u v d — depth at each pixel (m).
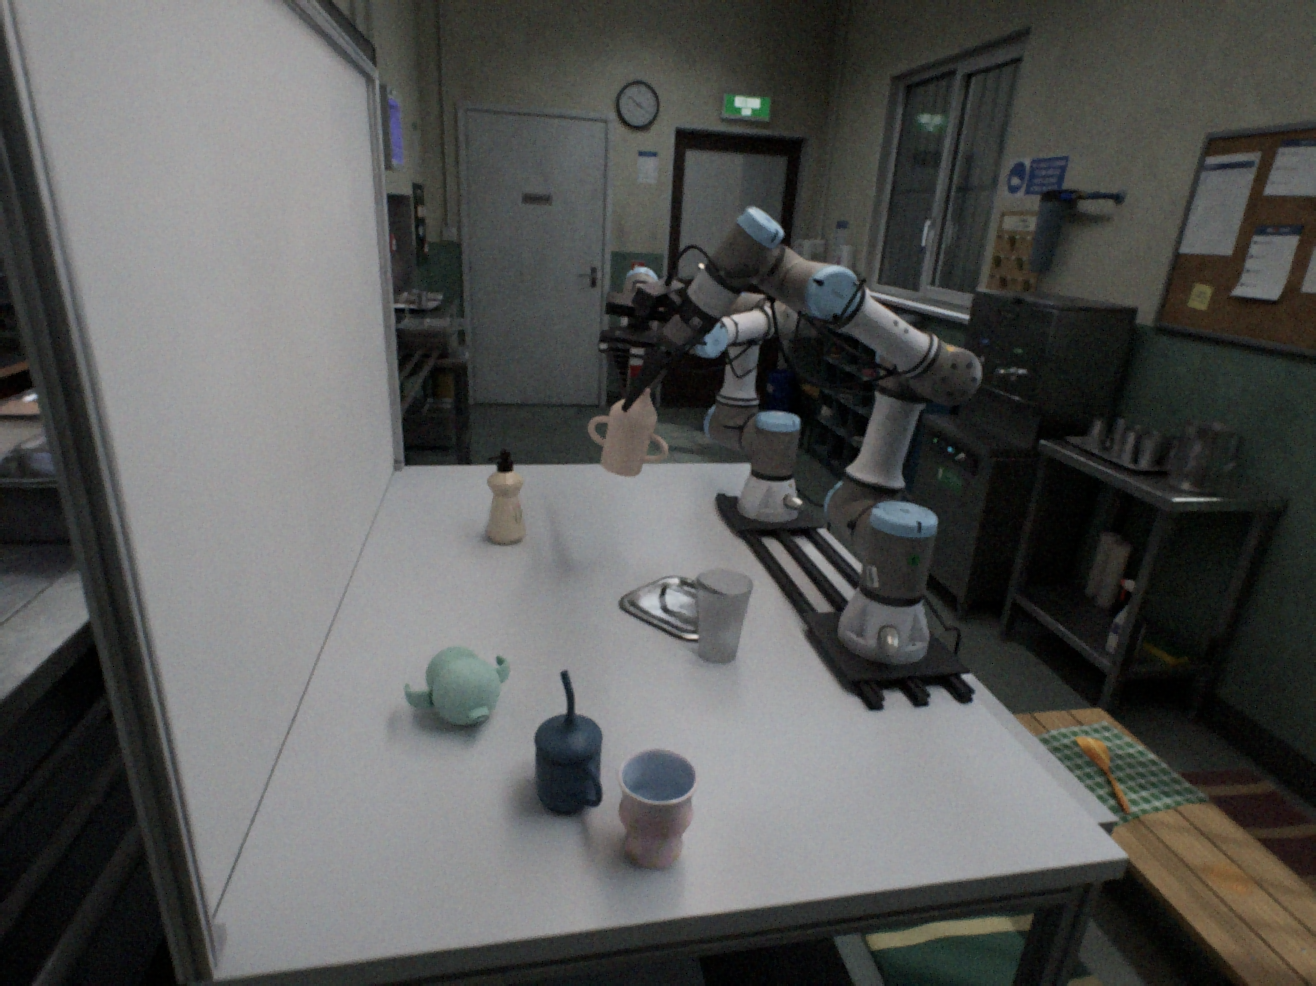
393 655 1.051
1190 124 2.517
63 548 1.235
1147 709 2.543
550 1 5.045
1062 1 3.110
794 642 1.144
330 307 1.148
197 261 0.649
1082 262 3.010
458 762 0.857
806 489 4.463
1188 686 2.540
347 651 1.053
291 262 0.939
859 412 4.301
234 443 0.730
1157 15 2.645
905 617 1.045
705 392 6.317
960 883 0.743
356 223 1.367
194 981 0.601
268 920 0.657
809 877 0.733
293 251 0.949
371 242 1.521
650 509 1.629
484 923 0.666
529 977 0.686
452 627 1.129
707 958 1.343
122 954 1.315
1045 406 2.733
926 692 1.004
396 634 1.102
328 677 0.994
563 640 1.112
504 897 0.692
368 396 1.456
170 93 0.601
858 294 0.899
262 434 0.815
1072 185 3.061
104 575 0.475
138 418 0.539
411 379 4.668
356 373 1.341
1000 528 2.891
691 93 5.389
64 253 0.419
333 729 0.897
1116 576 2.690
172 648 0.587
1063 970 0.848
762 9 5.274
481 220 5.457
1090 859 0.775
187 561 0.617
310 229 1.036
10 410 1.912
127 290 0.527
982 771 0.893
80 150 0.471
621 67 5.256
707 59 5.328
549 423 5.517
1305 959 1.388
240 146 0.762
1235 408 2.365
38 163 0.394
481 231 5.483
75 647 1.006
